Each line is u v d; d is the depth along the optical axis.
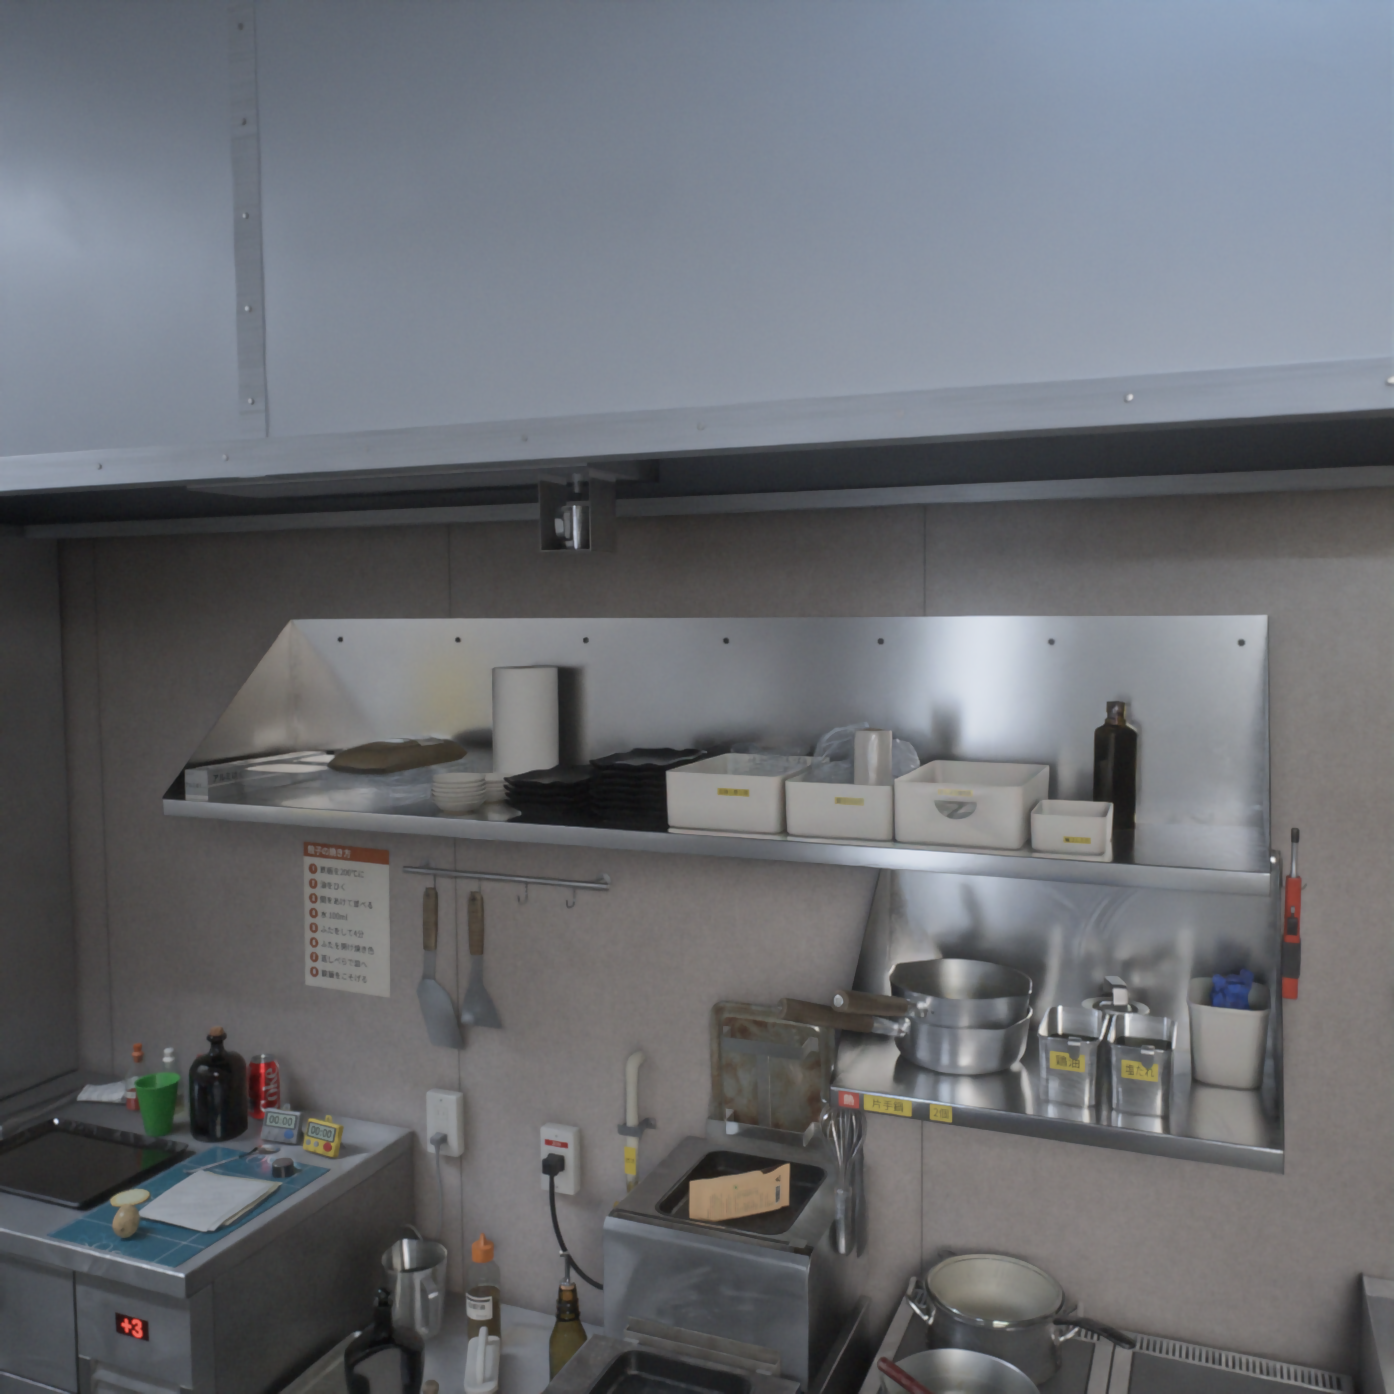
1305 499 1.841
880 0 1.219
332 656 2.524
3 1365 2.155
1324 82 1.079
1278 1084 1.739
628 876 2.303
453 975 2.463
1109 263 1.154
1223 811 1.908
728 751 2.210
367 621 2.486
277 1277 2.162
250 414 1.539
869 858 1.764
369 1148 2.427
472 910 2.362
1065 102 1.160
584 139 1.348
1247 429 1.862
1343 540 1.825
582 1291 2.394
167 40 1.554
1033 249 1.179
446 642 2.419
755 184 1.278
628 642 2.271
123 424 1.620
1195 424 1.158
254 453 1.537
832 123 1.244
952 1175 2.105
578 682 2.315
